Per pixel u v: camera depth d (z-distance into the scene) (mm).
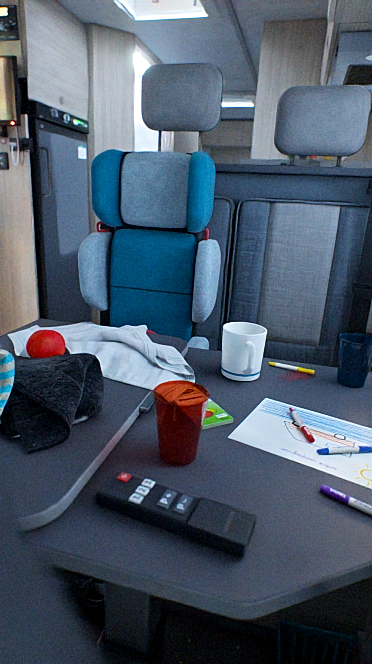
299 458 529
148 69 1198
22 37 1842
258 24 2204
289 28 2140
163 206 1121
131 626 718
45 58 1980
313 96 1098
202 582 351
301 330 1218
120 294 1213
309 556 383
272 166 1171
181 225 1132
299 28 2129
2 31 1837
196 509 408
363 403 688
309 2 1937
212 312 1283
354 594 928
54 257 2270
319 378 779
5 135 1968
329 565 374
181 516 398
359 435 590
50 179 2071
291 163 1208
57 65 2078
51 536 390
